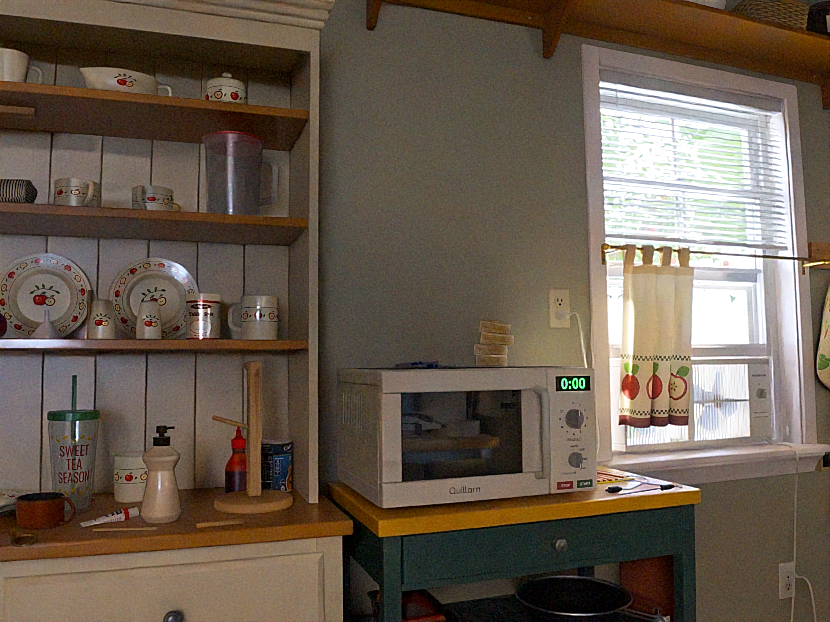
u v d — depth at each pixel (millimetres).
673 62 2155
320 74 1769
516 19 1960
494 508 1345
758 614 2125
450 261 1853
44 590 1084
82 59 1561
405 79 1849
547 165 1979
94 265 1539
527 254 1934
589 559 1402
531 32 1997
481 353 1625
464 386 1362
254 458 1386
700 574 2057
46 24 1443
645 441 2081
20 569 1092
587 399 1455
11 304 1457
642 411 1905
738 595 2102
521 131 1959
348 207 1767
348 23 1806
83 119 1451
